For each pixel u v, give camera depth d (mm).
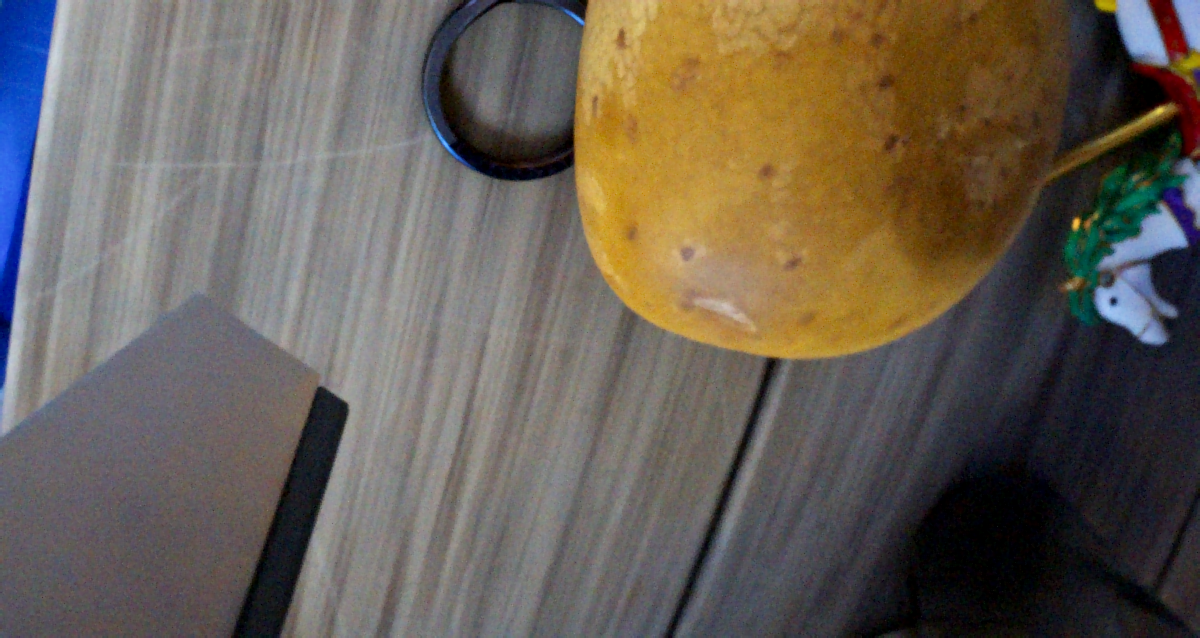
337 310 224
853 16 156
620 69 173
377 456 229
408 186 220
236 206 221
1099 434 233
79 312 224
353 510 232
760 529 234
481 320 225
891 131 157
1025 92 164
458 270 223
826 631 239
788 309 167
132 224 221
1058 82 168
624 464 231
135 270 223
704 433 230
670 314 180
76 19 215
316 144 219
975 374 229
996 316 227
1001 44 160
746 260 166
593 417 229
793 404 229
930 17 157
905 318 168
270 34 216
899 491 233
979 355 228
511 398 228
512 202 221
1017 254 225
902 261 161
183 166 220
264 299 224
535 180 221
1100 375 230
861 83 157
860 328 168
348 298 224
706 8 163
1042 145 168
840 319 167
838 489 233
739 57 161
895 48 156
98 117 218
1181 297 228
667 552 234
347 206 221
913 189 159
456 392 227
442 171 220
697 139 165
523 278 224
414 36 216
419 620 236
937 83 158
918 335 227
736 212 164
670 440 230
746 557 235
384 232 222
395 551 233
